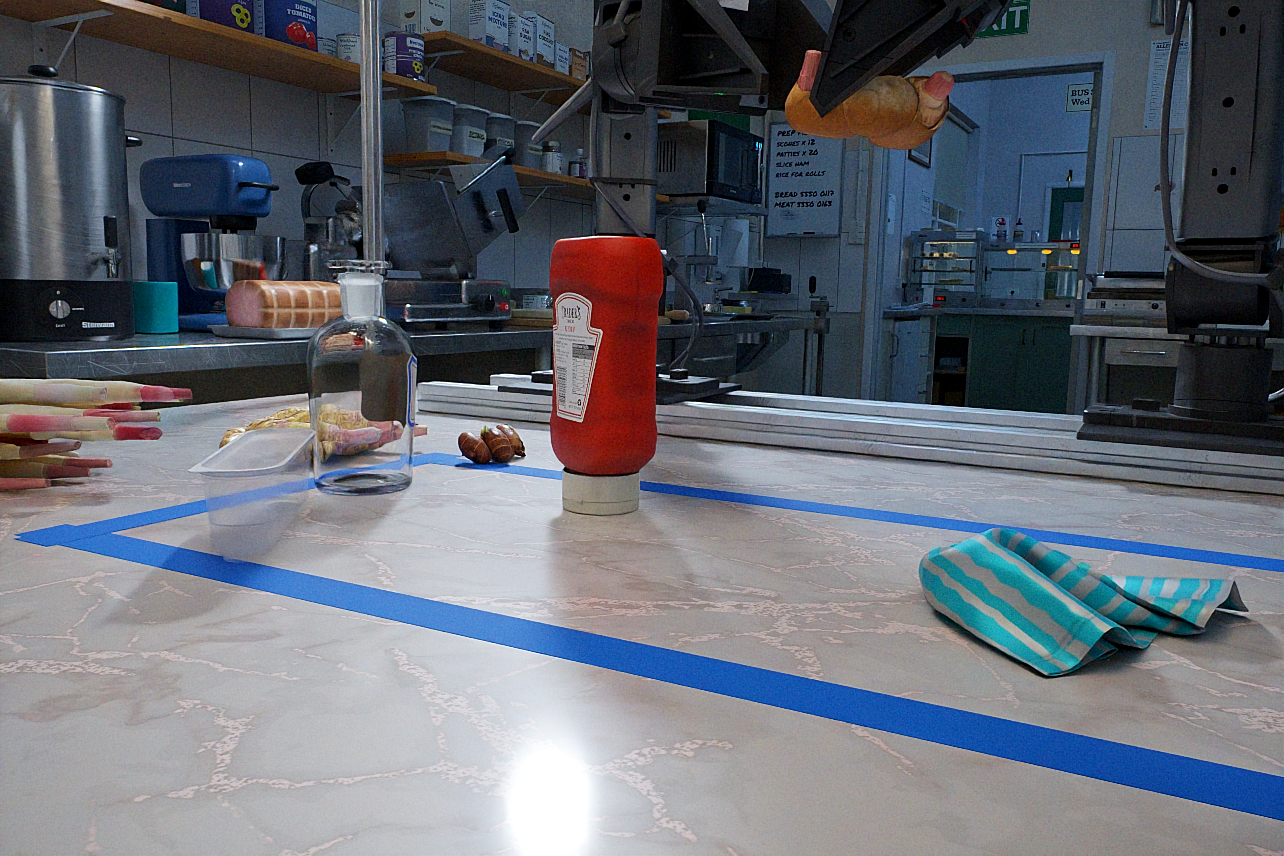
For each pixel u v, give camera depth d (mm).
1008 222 10470
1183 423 757
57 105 1500
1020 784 275
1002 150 10424
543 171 3023
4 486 612
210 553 490
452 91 3028
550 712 315
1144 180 4396
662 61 570
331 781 268
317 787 265
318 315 1822
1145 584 430
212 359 1552
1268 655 380
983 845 244
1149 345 3834
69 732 294
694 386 960
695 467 760
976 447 796
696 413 907
